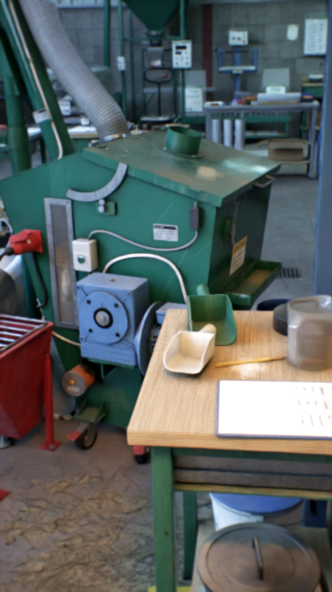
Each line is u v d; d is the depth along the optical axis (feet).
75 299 8.819
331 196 6.256
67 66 9.111
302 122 35.868
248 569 5.086
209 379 4.919
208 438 4.246
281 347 5.408
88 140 17.987
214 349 5.399
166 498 4.543
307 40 36.390
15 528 7.720
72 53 9.145
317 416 4.380
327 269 6.484
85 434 9.055
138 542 7.466
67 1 38.231
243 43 35.866
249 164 9.163
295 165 29.826
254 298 8.646
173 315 6.097
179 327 5.835
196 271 8.027
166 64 37.747
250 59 37.163
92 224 8.395
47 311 9.095
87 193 8.206
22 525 7.783
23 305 11.099
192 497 6.622
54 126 9.514
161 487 4.520
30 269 8.989
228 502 5.810
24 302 11.095
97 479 8.556
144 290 8.031
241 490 4.628
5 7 9.223
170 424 4.350
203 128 38.633
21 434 8.919
